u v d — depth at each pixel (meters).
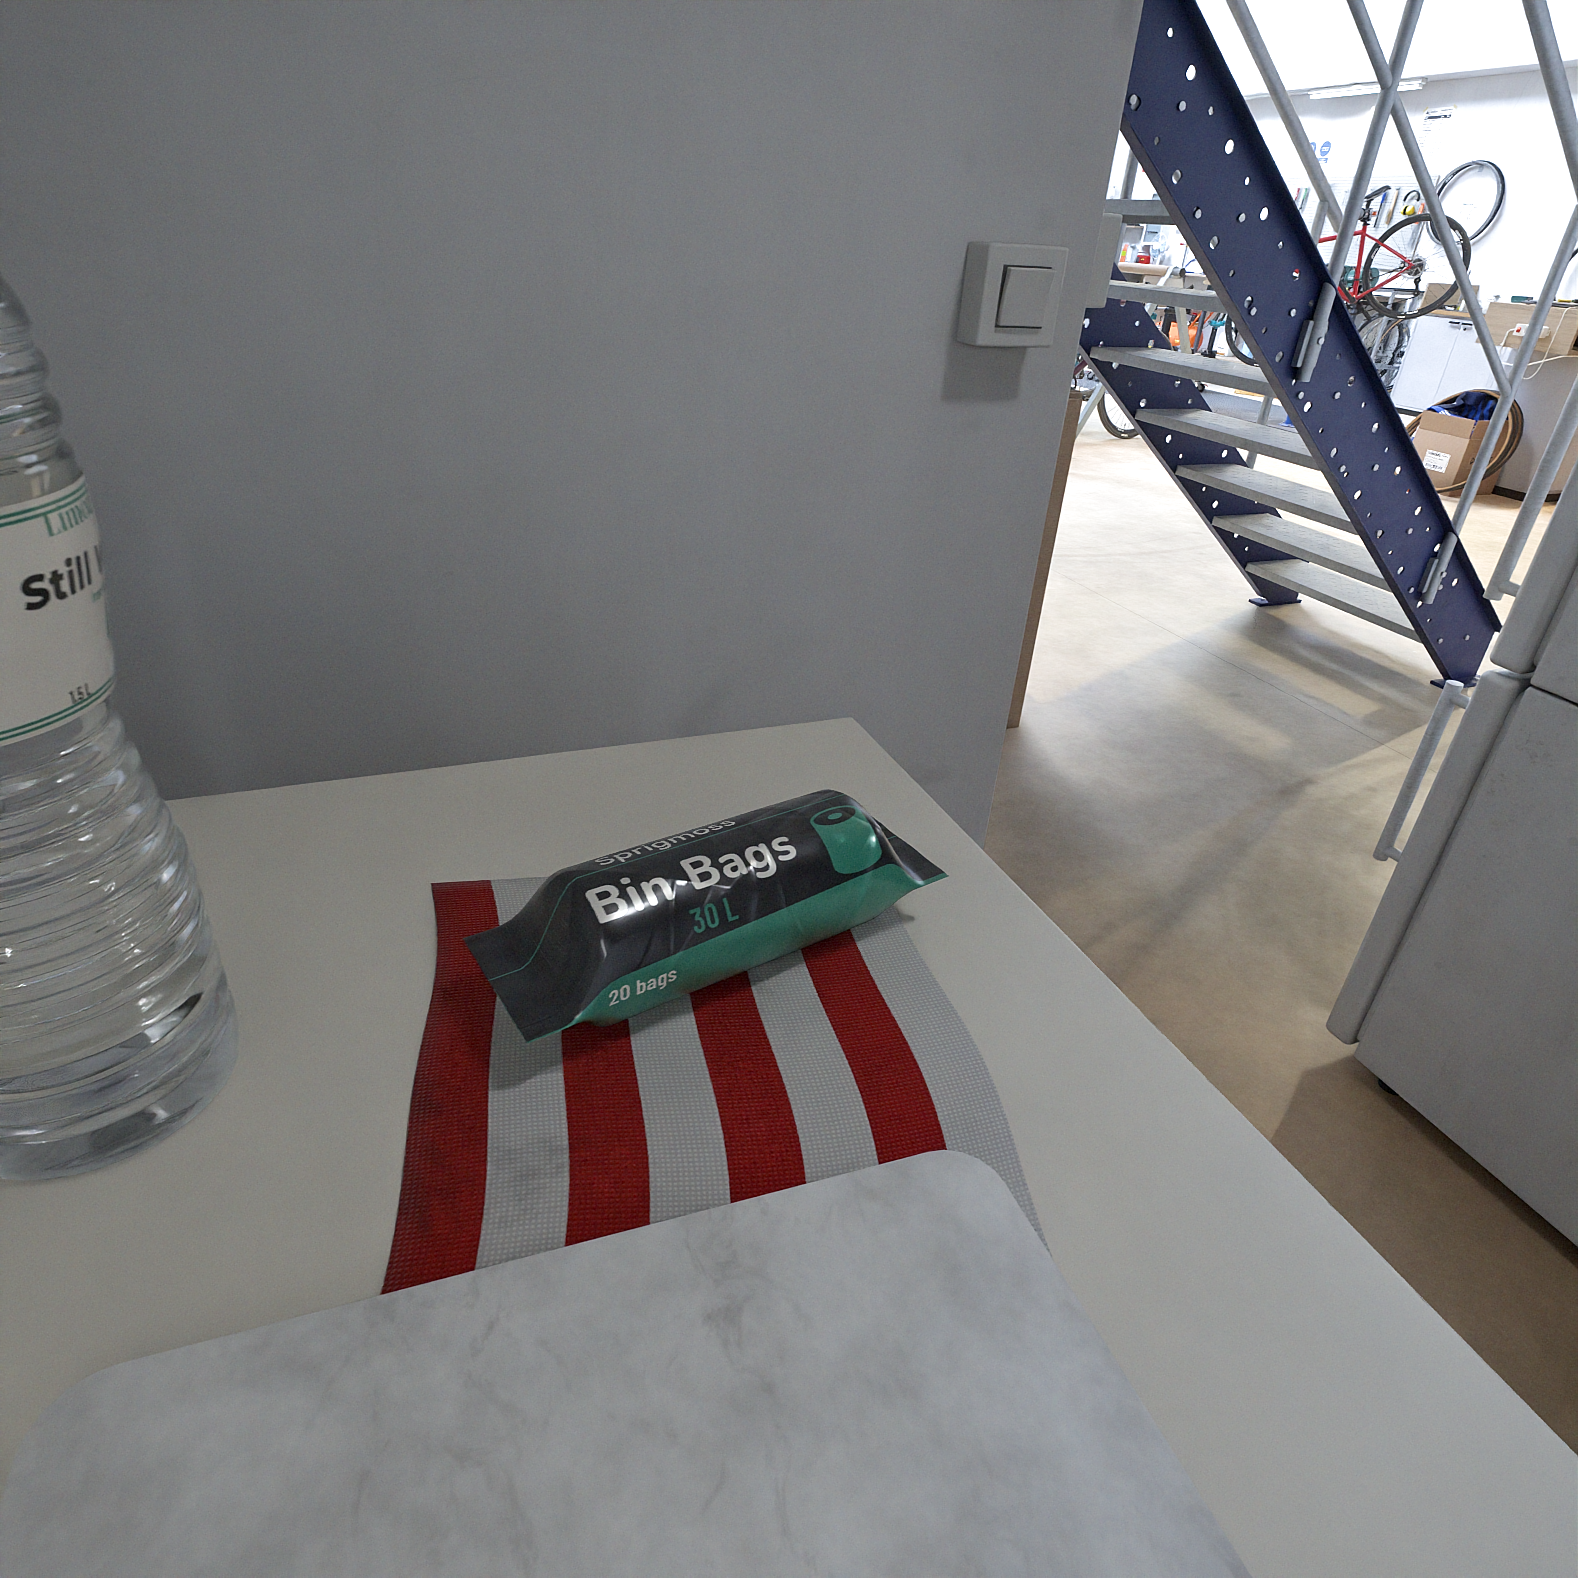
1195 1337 0.278
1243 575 3.697
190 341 0.704
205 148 0.657
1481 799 1.358
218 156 0.661
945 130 0.821
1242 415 8.064
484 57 0.687
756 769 0.551
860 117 0.793
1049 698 2.886
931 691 1.101
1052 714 2.790
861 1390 0.248
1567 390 5.432
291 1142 0.318
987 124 0.831
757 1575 0.213
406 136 0.693
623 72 0.721
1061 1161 0.329
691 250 0.795
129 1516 0.216
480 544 0.846
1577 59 7.421
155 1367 0.243
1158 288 2.496
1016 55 0.813
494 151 0.715
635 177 0.756
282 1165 0.310
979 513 1.012
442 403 0.783
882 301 0.871
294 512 0.782
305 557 0.801
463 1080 0.342
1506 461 5.529
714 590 0.946
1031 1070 0.364
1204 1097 0.357
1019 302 0.871
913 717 1.110
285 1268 0.281
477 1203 0.301
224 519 0.766
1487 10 8.191
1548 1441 0.259
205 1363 0.245
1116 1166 0.328
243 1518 0.217
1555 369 5.472
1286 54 9.941
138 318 0.687
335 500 0.788
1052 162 0.866
